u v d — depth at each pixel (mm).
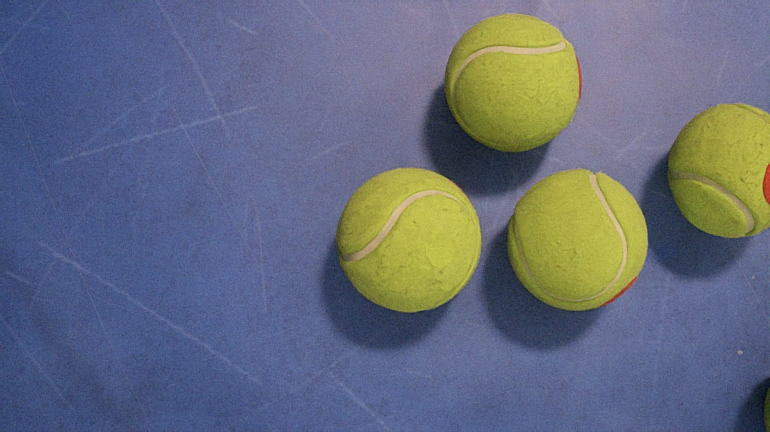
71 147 427
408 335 416
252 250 420
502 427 409
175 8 441
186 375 409
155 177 425
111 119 430
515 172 431
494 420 410
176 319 414
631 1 449
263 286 418
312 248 422
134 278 416
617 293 375
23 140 426
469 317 418
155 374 409
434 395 411
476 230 381
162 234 420
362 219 367
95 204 422
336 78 436
